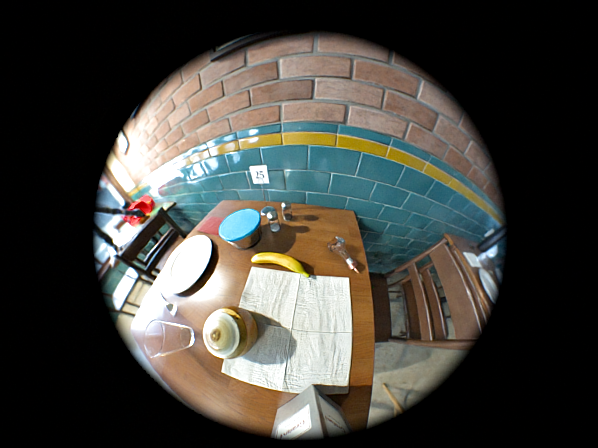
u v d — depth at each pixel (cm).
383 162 29.2
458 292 12.7
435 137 14.8
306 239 36.3
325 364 13.3
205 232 37.4
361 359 13.1
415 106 11.4
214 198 58.2
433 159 20.1
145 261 31.4
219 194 55.0
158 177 45.7
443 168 20.0
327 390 9.3
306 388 9.7
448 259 19.3
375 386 29.3
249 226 29.3
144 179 46.7
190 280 22.4
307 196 48.4
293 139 30.4
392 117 17.2
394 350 45.8
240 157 37.2
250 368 12.1
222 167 41.2
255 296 23.4
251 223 30.2
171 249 62.5
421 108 10.9
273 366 13.0
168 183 50.5
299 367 13.0
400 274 93.8
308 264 30.0
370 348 14.4
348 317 19.9
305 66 11.3
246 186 48.9
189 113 19.3
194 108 18.2
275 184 46.1
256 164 39.4
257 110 22.9
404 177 30.1
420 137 17.5
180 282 21.6
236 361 12.6
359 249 33.3
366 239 62.7
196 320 16.8
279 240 35.9
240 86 15.6
